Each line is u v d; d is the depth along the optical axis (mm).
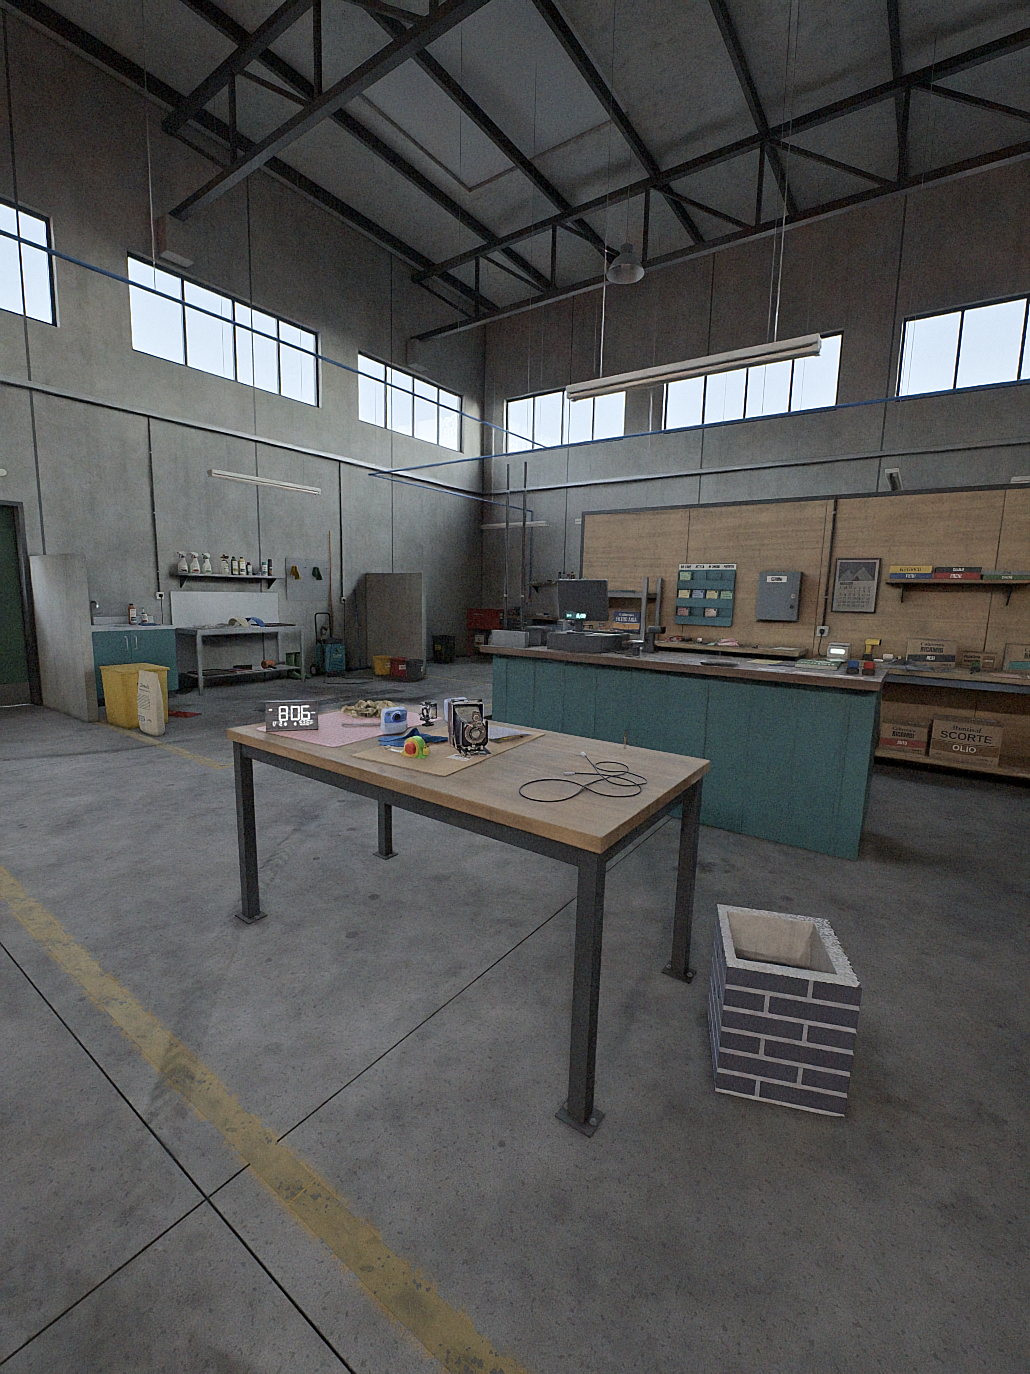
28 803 3468
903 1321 1047
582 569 6272
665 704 3452
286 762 2045
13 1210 1201
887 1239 1188
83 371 6246
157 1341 996
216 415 7448
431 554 10908
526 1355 994
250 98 6418
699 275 9030
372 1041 1703
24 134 5617
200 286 7190
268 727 2169
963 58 5475
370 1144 1381
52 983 1907
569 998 1907
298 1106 1479
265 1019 1778
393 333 9624
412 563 10537
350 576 9448
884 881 2748
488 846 3046
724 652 5218
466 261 9179
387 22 5389
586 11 5364
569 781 1682
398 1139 1396
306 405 8474
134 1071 1569
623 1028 1778
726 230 8613
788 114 6471
